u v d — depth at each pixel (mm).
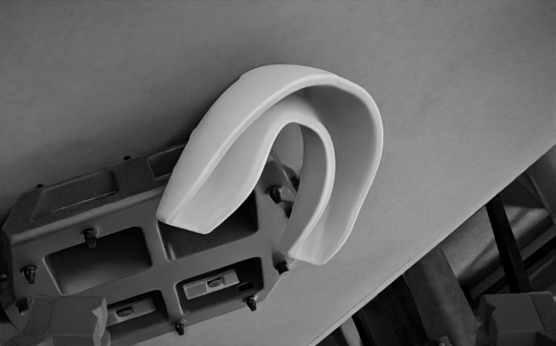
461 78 344
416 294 1857
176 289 373
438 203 421
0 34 249
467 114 366
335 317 488
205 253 332
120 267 328
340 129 310
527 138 400
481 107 365
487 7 313
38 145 293
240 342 473
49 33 256
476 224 2836
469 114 367
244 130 288
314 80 279
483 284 3234
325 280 447
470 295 3197
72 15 253
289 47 296
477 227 2857
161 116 303
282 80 277
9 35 251
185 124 310
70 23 255
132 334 365
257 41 288
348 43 304
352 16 294
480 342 212
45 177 308
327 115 309
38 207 295
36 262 299
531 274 2395
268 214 324
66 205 303
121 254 330
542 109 383
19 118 280
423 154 380
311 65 307
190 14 269
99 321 207
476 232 2885
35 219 292
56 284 316
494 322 199
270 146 285
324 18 290
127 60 276
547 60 354
